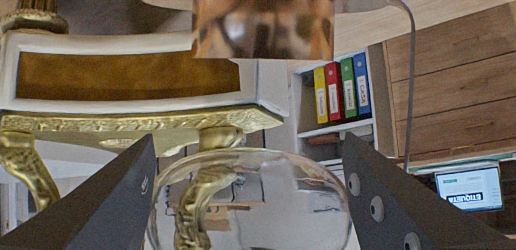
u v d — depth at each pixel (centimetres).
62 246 7.3
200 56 11.6
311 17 11.1
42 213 8.3
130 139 21.9
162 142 23.7
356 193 11.1
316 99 256.6
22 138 18.9
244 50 10.9
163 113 19.0
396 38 208.9
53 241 7.4
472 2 23.4
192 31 12.1
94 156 84.6
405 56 204.5
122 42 19.3
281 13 10.7
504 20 167.0
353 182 11.2
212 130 20.0
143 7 23.2
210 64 19.3
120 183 9.8
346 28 27.6
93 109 18.5
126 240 10.2
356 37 29.2
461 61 182.4
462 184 184.3
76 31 25.3
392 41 210.5
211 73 19.2
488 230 7.6
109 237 9.2
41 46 18.0
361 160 10.8
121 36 19.3
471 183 181.3
